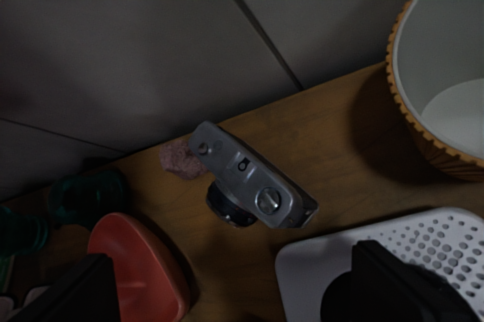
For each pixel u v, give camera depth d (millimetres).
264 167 196
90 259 86
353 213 221
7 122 273
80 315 72
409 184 206
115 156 394
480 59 178
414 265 165
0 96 234
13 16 168
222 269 267
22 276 429
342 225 223
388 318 73
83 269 80
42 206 441
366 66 259
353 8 189
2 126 279
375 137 223
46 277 401
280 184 187
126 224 298
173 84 247
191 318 274
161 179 327
